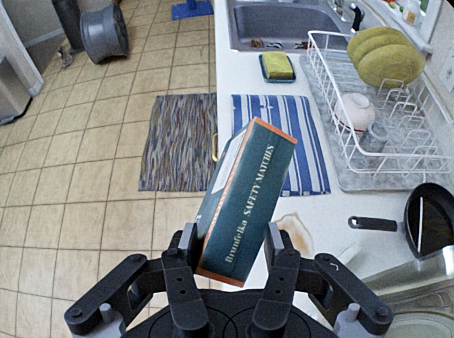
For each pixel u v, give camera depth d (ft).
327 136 2.038
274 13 3.187
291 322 0.323
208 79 6.672
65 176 5.816
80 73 7.494
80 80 7.316
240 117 2.157
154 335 0.311
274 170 0.614
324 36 3.272
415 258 1.587
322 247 1.706
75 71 7.598
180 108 6.276
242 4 3.109
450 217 1.636
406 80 1.849
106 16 5.952
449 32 1.308
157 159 5.713
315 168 1.921
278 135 0.623
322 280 0.441
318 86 2.161
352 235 1.716
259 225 0.593
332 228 1.751
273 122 2.123
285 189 1.868
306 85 2.313
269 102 2.178
